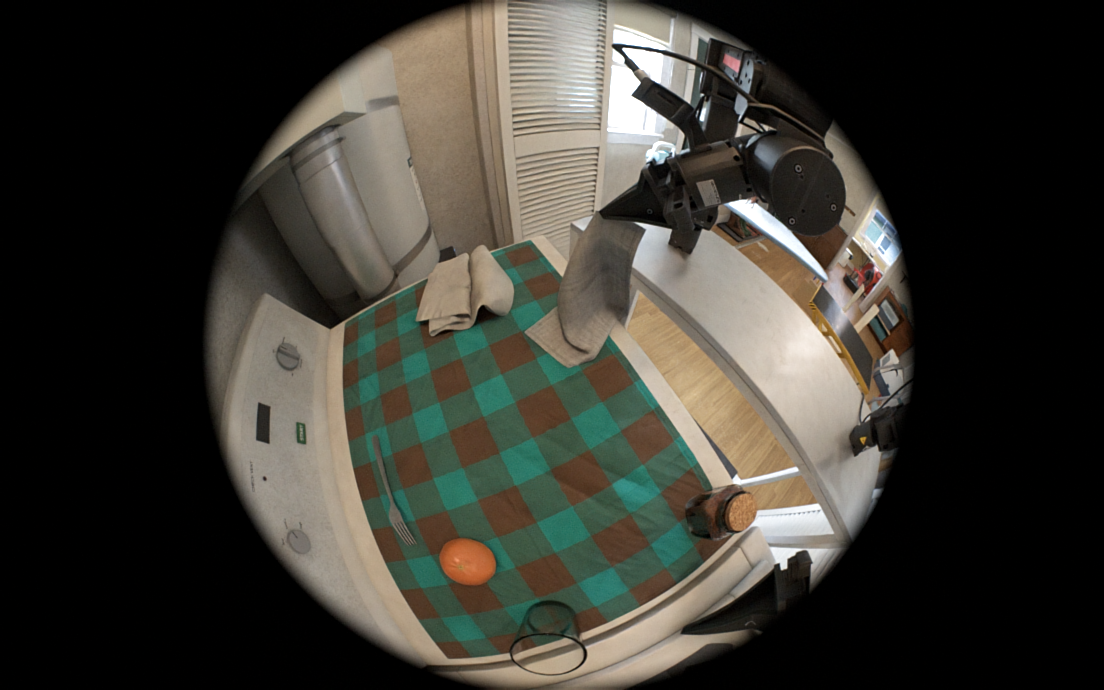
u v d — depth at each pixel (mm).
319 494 188
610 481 269
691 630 63
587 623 154
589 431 305
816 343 336
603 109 712
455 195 1008
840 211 59
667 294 389
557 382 342
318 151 160
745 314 370
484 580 167
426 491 252
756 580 139
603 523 239
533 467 279
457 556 173
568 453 289
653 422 309
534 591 186
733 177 127
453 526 230
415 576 177
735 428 1146
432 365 354
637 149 1291
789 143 58
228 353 162
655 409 319
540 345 372
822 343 336
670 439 294
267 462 128
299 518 128
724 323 357
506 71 430
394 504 228
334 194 240
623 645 125
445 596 167
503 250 502
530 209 992
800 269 2125
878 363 1164
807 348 329
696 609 145
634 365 357
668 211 134
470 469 274
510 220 983
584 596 181
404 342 377
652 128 1162
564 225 1174
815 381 288
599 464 281
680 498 249
